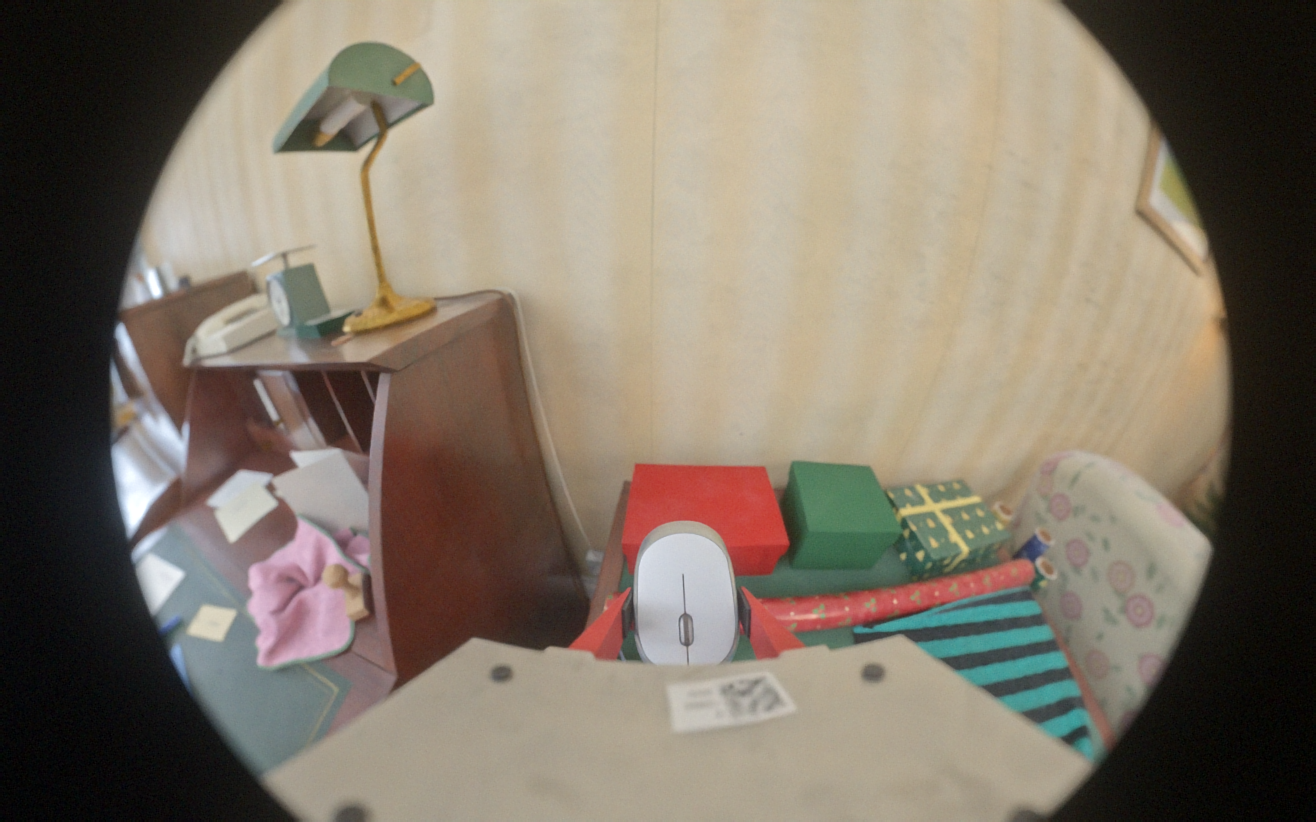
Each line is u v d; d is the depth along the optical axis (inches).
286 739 3.69
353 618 8.79
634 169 14.16
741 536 14.96
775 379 19.90
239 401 15.22
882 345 17.99
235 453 14.71
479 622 13.92
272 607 6.87
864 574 15.77
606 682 2.48
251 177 11.70
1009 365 17.35
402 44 9.13
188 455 10.10
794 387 20.08
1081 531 12.77
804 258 15.91
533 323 19.03
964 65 8.34
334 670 6.82
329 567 8.62
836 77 10.51
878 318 17.14
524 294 18.06
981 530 14.85
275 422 13.20
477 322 13.91
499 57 10.55
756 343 18.77
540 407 20.34
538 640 21.07
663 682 2.51
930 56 8.65
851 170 13.06
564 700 2.13
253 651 5.56
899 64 9.38
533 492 21.88
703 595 6.03
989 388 18.54
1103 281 12.21
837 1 8.06
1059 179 9.96
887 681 2.03
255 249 15.36
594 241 16.29
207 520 9.56
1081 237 11.31
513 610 17.82
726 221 15.32
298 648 6.73
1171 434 17.49
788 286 16.83
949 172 11.96
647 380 20.61
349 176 13.39
